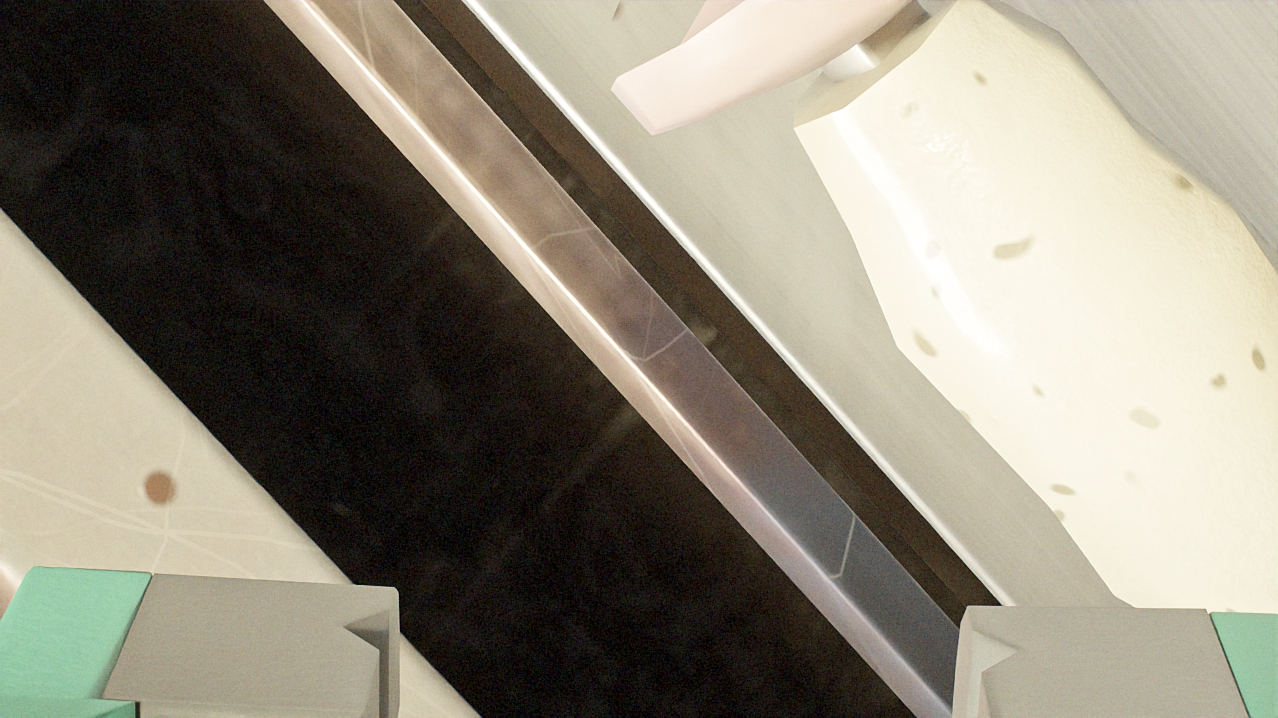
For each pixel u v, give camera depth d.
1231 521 0.291
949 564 0.653
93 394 0.400
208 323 0.602
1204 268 0.288
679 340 0.355
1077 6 0.368
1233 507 0.291
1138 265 0.285
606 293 0.352
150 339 0.597
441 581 0.615
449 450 0.619
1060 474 0.295
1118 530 0.296
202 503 0.404
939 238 0.286
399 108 0.345
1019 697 0.134
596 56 0.394
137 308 0.596
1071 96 0.287
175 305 0.600
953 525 0.407
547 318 0.631
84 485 0.398
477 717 0.417
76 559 0.396
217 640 0.136
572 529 0.628
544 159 0.635
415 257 0.621
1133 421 0.289
